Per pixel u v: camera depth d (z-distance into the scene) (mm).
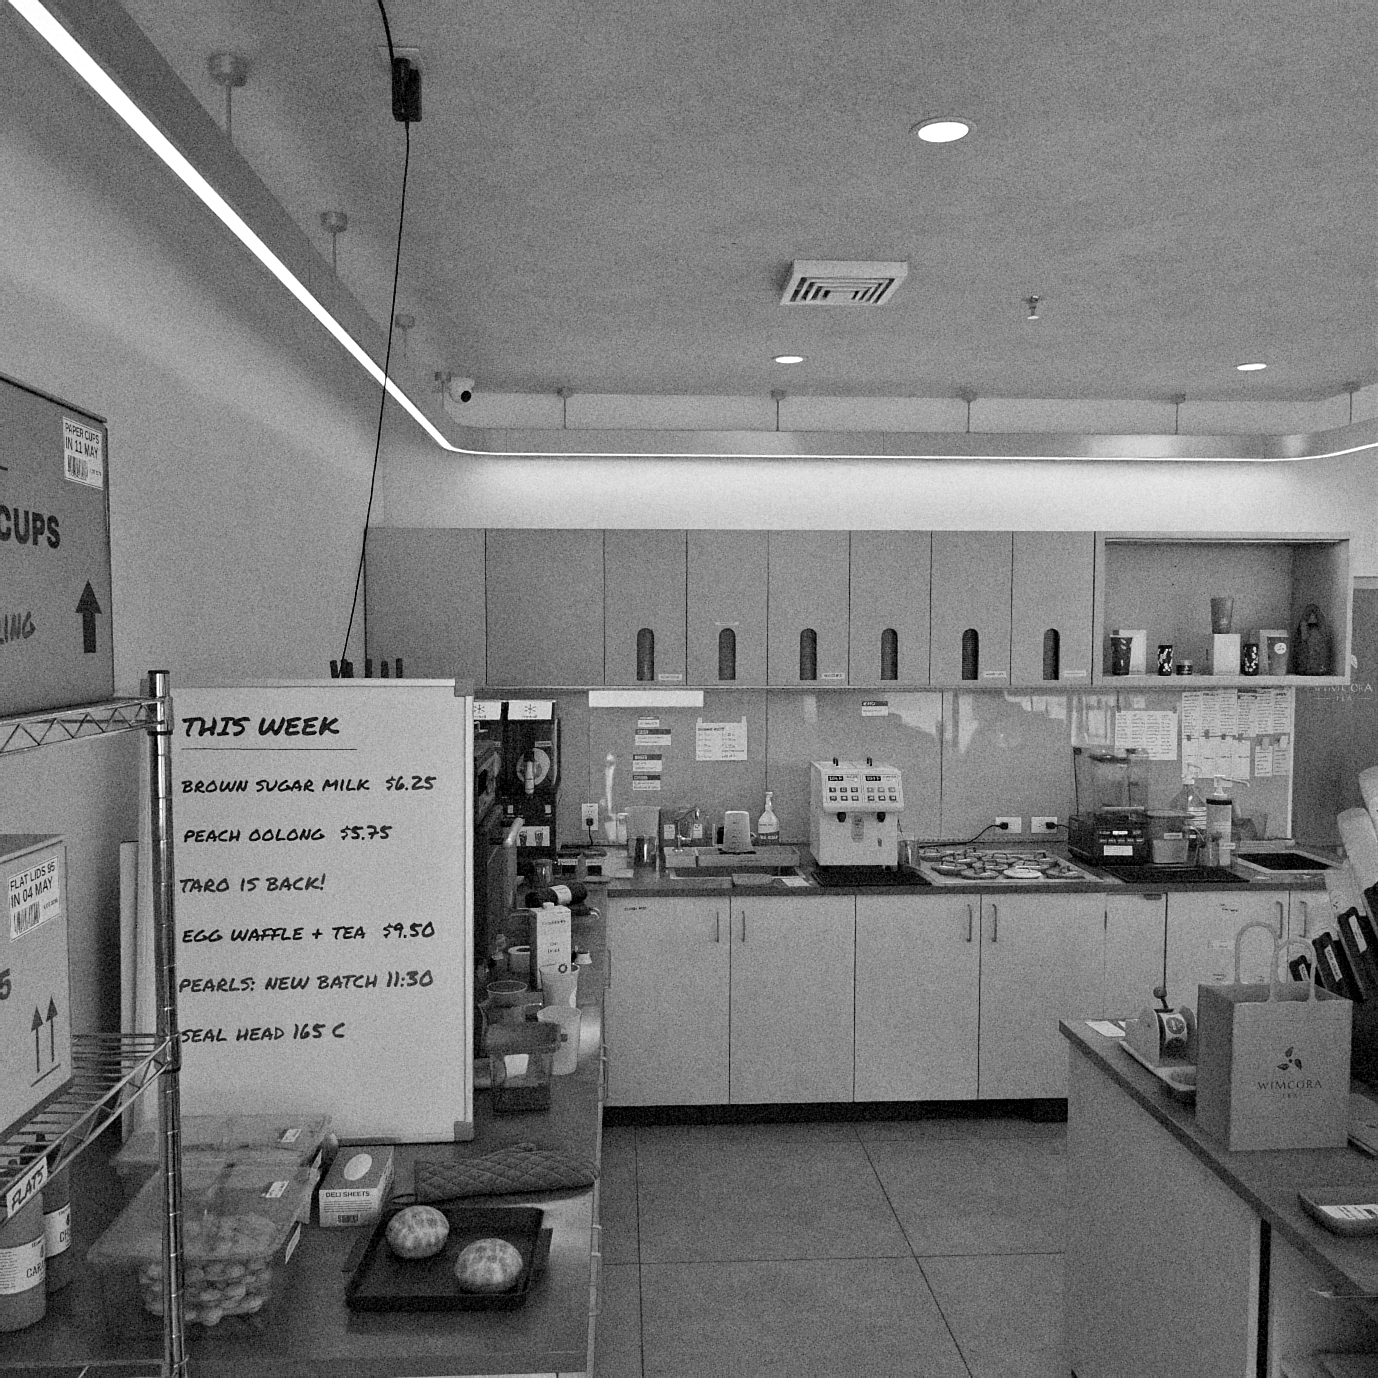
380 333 3347
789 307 3777
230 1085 2205
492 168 2636
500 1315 1672
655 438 5066
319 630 4053
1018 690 5338
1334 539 4974
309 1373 1574
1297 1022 2200
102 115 2357
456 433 4887
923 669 4887
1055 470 5301
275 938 2227
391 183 2726
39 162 2100
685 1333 3207
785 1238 3706
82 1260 1816
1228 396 5221
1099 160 2588
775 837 5155
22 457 1135
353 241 3135
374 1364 1578
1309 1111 2212
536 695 5234
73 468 1248
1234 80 2210
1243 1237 2093
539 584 4791
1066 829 5385
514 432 5036
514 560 4781
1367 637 5472
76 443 1256
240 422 3212
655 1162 4232
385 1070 2231
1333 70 2170
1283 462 5349
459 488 5178
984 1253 3618
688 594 4823
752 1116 4566
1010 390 5093
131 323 2495
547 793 4732
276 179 2702
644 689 5255
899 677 4884
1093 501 5317
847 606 4857
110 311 2392
